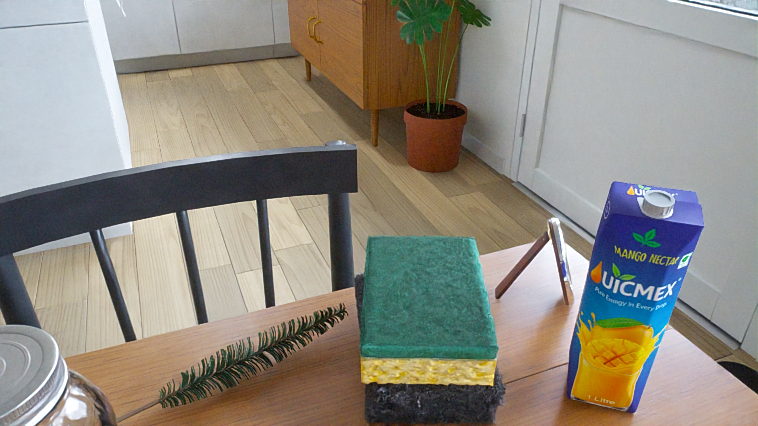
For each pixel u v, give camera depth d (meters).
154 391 0.413
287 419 0.391
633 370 0.370
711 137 1.481
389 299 0.398
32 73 1.598
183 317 1.613
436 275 0.422
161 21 3.513
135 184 0.575
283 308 0.493
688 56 1.498
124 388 0.416
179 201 0.603
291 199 2.204
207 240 1.956
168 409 0.399
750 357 1.472
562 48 1.938
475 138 2.534
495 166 2.409
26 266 1.828
